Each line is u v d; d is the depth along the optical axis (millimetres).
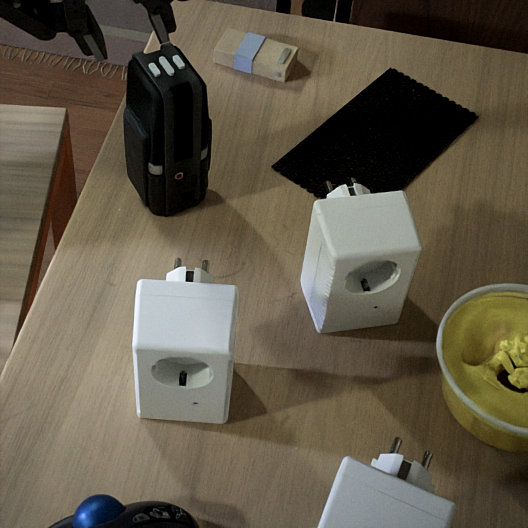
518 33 1131
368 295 700
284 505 644
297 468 661
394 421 685
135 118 756
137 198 820
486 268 774
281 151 857
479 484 655
